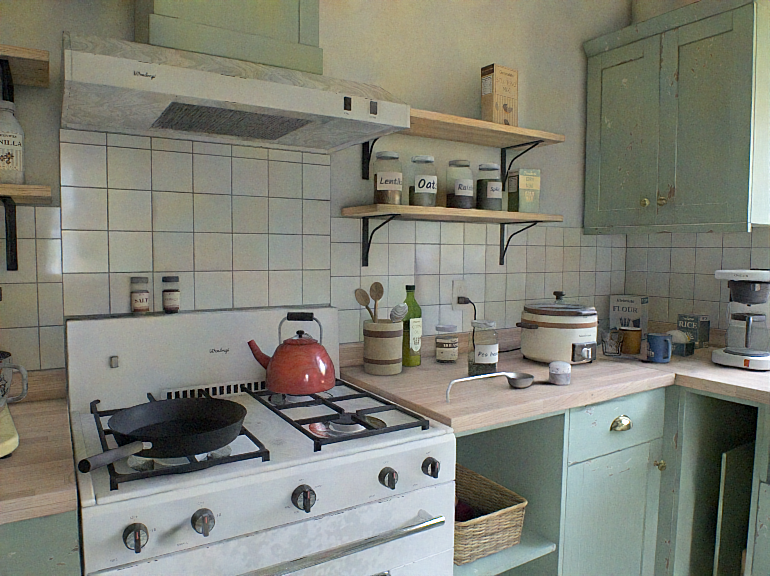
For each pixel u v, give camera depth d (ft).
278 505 3.358
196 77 3.576
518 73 7.085
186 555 3.067
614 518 5.446
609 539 5.428
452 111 6.566
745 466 5.717
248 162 5.302
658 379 5.541
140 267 4.854
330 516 3.539
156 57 3.580
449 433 4.071
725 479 5.502
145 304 4.719
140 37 4.177
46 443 3.482
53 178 4.473
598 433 5.171
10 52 3.639
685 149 6.560
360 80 5.898
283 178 5.498
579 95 7.718
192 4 4.022
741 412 6.351
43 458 3.229
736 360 5.900
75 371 4.415
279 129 4.752
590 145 7.704
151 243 4.890
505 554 4.849
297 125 4.621
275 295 5.532
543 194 7.456
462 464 6.158
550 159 7.487
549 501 5.076
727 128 6.127
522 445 5.358
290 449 3.730
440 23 6.396
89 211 4.612
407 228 6.309
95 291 4.676
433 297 6.565
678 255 7.732
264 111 4.116
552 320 5.946
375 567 3.749
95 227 4.644
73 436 3.808
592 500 5.237
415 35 6.226
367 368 5.605
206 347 4.967
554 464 5.016
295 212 5.587
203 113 4.215
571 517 5.047
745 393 5.105
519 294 7.306
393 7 6.053
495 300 7.088
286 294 5.593
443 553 4.061
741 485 5.700
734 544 5.720
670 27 6.610
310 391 4.707
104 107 3.977
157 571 2.988
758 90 5.920
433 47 6.366
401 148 6.224
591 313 5.906
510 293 7.219
